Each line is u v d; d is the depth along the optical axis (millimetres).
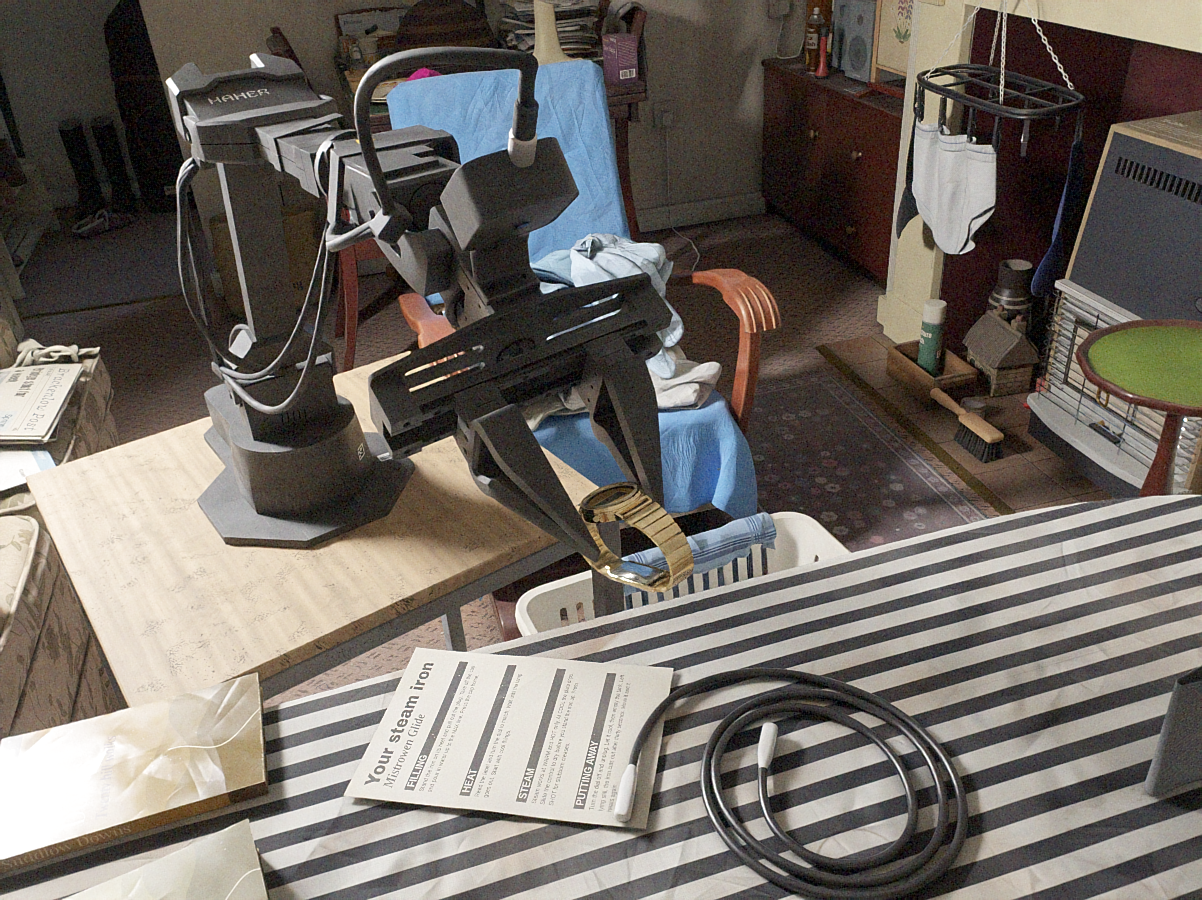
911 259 2842
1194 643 789
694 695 770
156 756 734
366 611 895
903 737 725
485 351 483
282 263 911
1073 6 2085
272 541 983
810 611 844
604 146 2398
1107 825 656
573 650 821
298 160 626
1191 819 657
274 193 863
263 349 953
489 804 691
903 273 2896
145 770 724
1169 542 897
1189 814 660
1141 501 948
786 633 823
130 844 688
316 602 910
